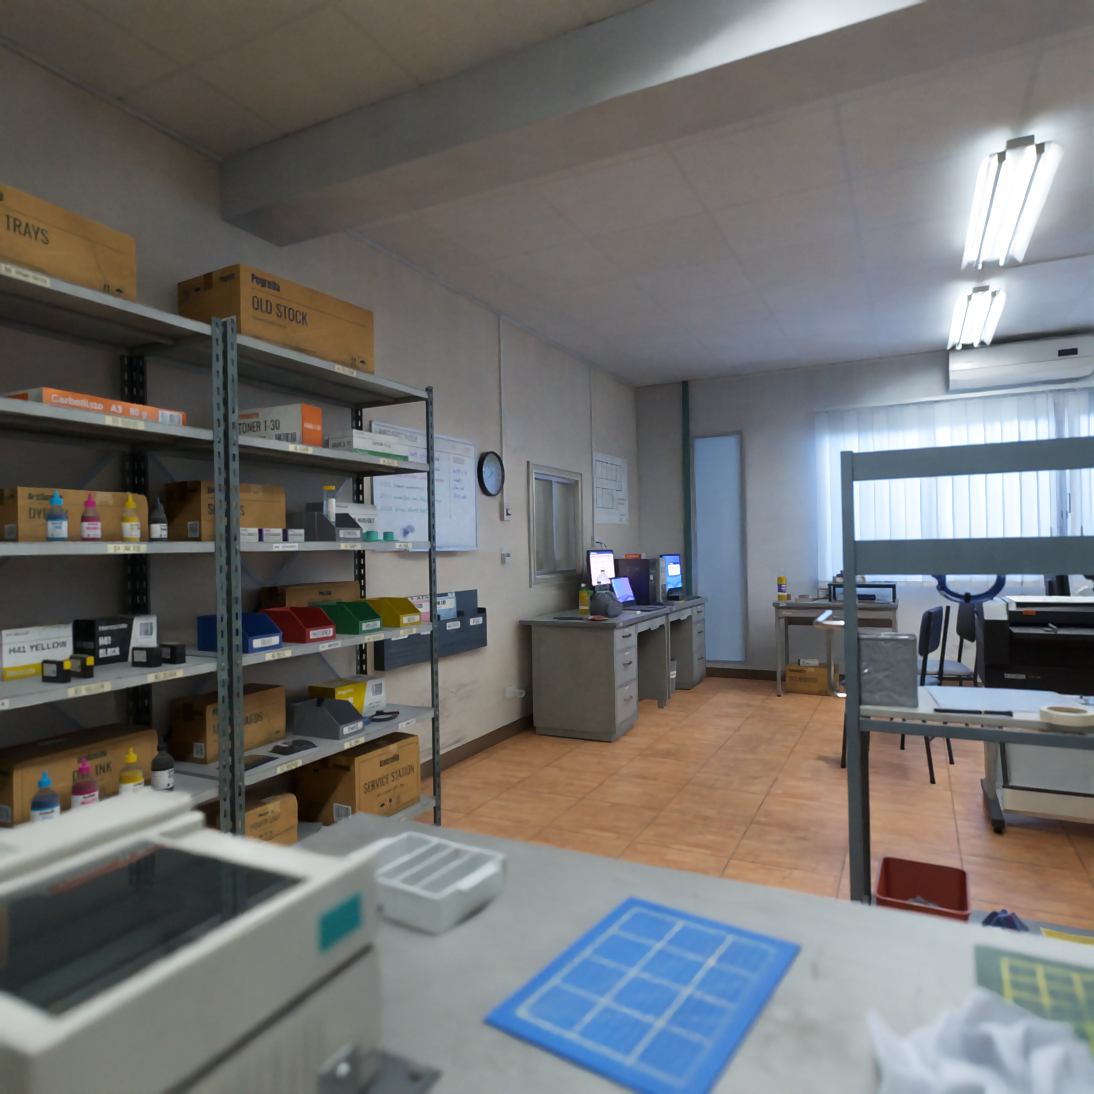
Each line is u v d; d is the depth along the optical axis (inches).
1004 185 119.20
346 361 111.11
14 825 74.97
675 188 124.51
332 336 108.79
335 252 134.49
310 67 91.55
